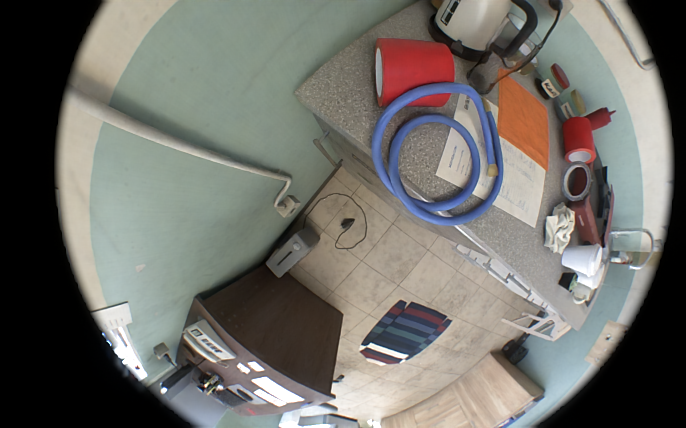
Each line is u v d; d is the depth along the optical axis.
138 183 0.101
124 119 0.052
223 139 0.237
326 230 1.114
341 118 0.291
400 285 1.049
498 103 0.305
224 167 0.276
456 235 0.381
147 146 0.104
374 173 0.444
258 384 0.254
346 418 0.586
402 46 0.193
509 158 0.282
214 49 0.128
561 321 0.339
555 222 0.235
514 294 0.993
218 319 0.340
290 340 0.502
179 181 0.182
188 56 0.103
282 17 0.174
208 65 0.136
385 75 0.201
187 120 0.152
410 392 0.769
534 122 0.300
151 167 0.120
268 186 0.490
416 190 0.294
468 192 0.253
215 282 0.468
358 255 1.088
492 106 0.302
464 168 0.277
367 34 0.329
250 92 0.231
